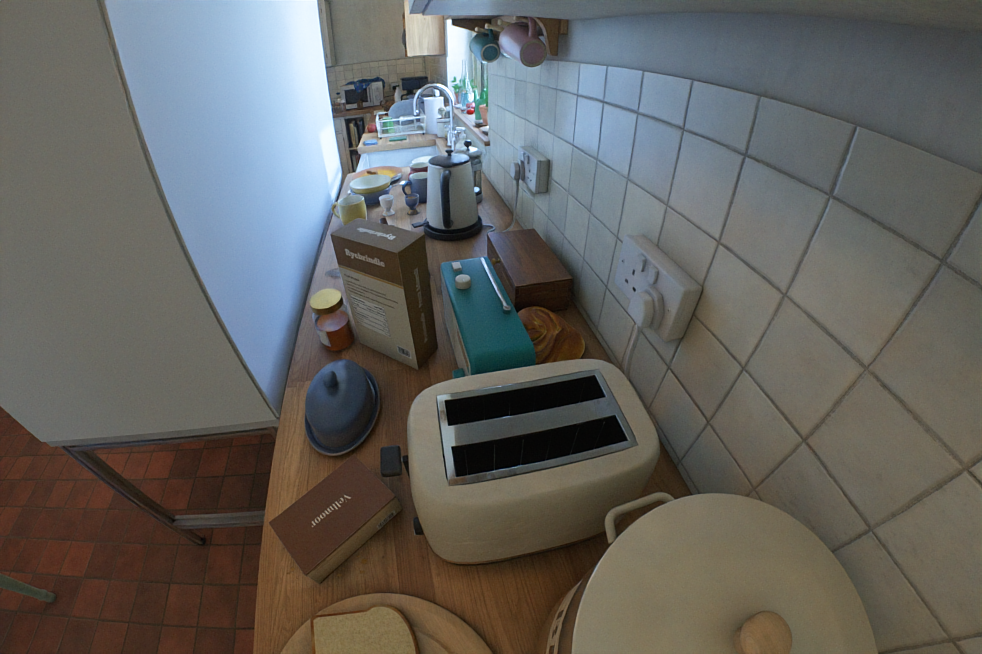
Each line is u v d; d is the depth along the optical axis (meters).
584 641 0.166
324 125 1.600
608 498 0.320
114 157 0.337
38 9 0.204
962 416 0.136
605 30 0.497
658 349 0.517
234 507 1.206
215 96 0.536
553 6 0.411
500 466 0.372
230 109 0.603
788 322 0.289
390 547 0.408
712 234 0.377
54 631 0.652
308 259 1.147
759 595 0.167
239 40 0.621
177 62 0.402
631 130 0.490
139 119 0.331
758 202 0.304
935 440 0.153
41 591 0.695
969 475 0.128
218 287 0.537
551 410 0.360
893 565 0.169
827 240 0.237
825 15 0.181
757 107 0.276
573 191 0.725
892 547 0.173
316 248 1.273
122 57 0.283
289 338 0.863
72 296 0.413
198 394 0.606
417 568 0.388
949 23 0.104
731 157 0.325
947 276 0.145
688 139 0.382
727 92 0.306
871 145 0.182
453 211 1.005
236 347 0.575
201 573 0.971
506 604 0.354
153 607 0.829
